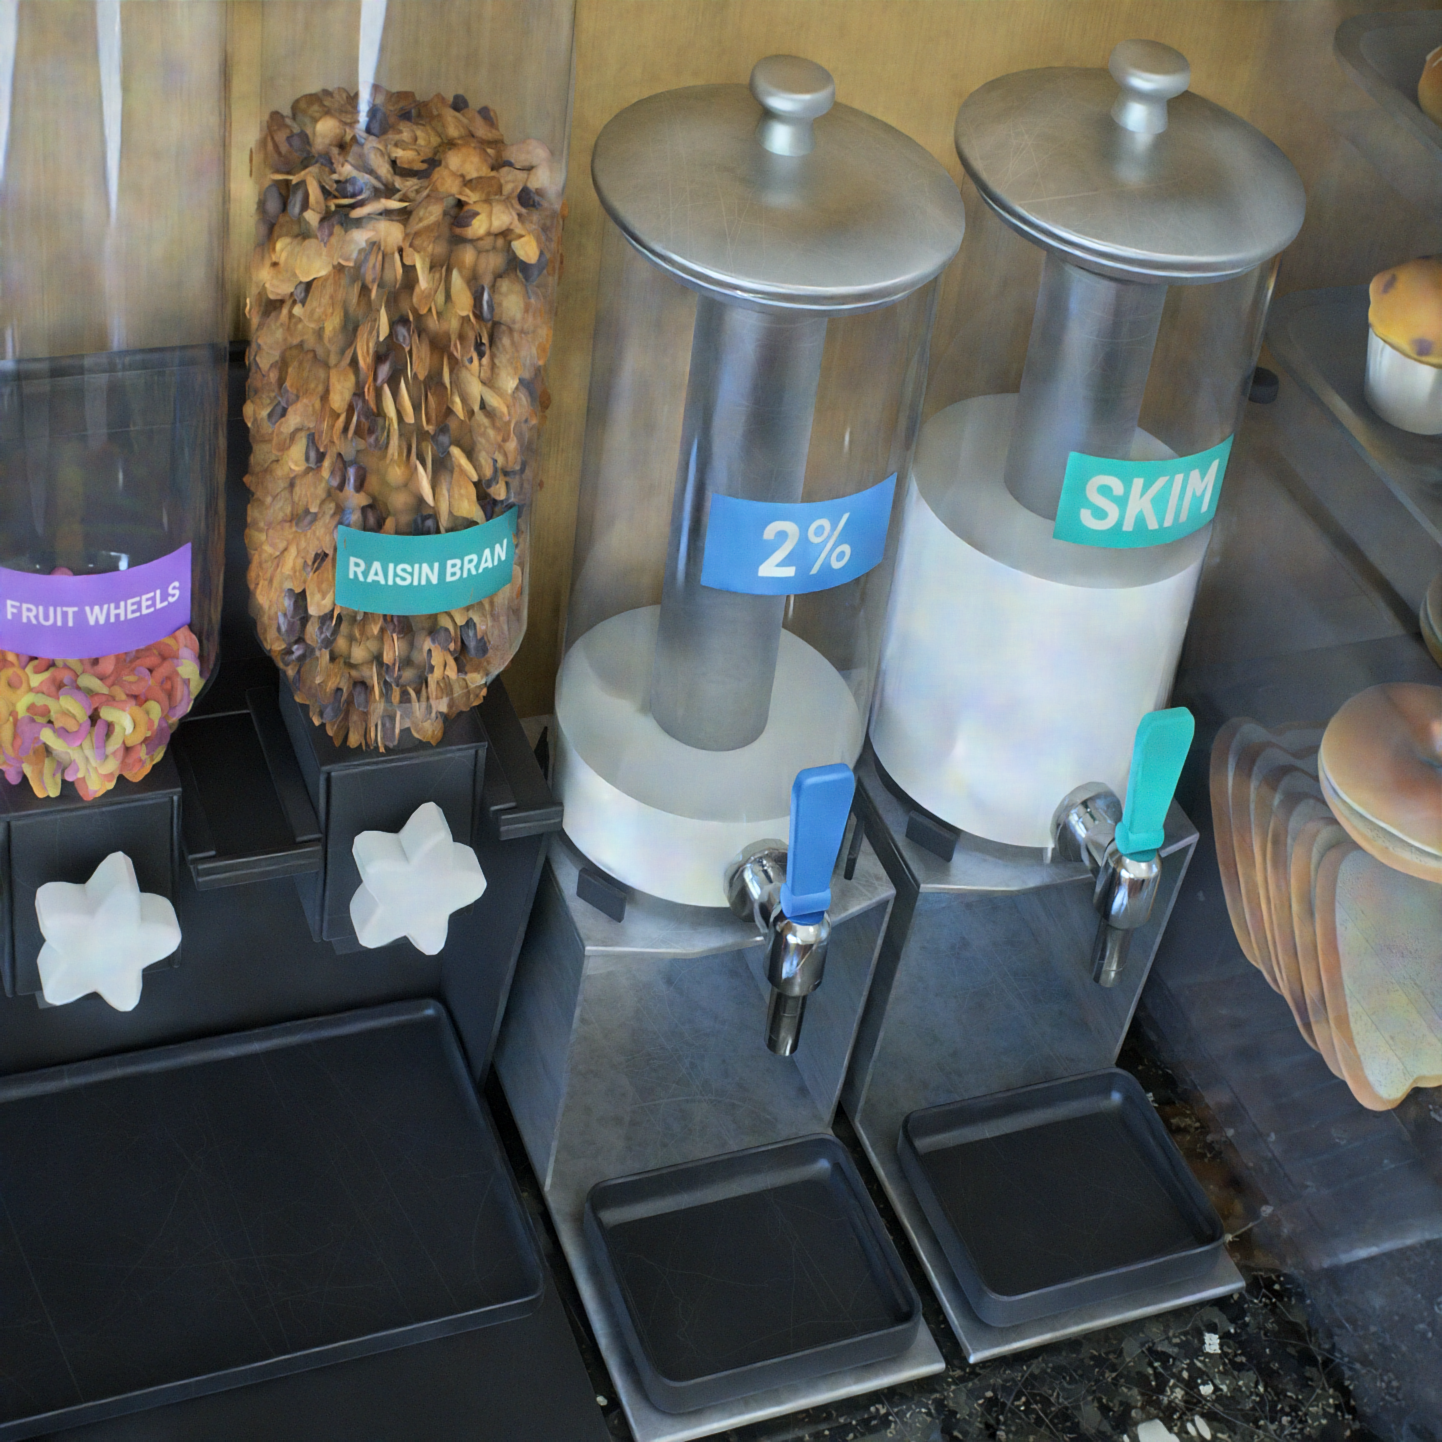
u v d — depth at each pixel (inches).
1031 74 41.53
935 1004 50.11
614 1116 46.69
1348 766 44.31
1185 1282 45.75
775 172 37.06
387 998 47.63
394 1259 43.33
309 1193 44.11
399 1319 42.42
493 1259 43.64
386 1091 46.11
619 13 40.34
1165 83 39.15
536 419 36.73
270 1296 42.38
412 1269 43.23
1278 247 39.09
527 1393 41.85
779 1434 42.54
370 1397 41.35
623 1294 42.65
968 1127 47.42
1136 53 39.51
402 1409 41.26
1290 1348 45.52
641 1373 42.08
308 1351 41.24
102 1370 40.83
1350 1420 44.51
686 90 39.36
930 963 50.96
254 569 37.87
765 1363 42.05
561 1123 46.38
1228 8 44.92
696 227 36.23
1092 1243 45.94
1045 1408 43.74
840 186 37.11
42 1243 42.50
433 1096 46.18
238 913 45.16
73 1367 40.79
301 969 46.42
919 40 42.78
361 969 46.99
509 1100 46.67
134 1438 40.13
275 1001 46.58
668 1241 44.54
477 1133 45.65
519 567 38.32
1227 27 45.13
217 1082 45.68
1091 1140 47.83
